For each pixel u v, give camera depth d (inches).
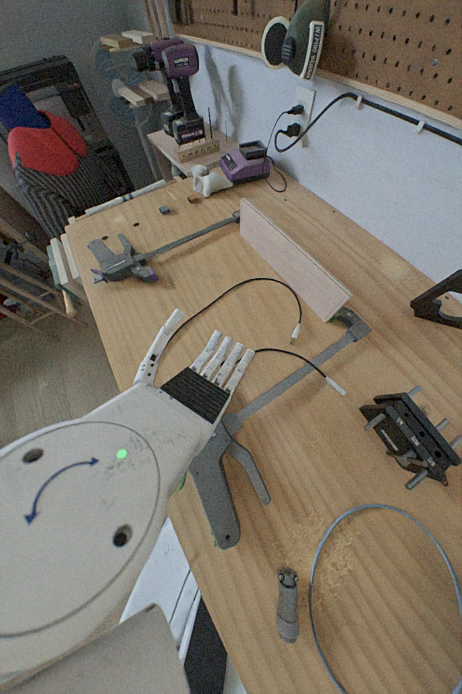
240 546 9.67
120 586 2.24
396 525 9.74
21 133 20.54
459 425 11.62
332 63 13.60
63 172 24.02
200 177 21.21
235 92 23.72
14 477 2.62
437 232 14.57
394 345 14.02
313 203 21.31
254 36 17.05
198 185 22.05
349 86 13.51
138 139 51.19
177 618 19.11
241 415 11.73
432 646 7.66
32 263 57.86
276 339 14.50
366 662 7.61
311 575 8.97
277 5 14.07
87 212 22.40
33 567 2.04
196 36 22.59
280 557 9.42
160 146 28.44
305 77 13.79
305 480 10.80
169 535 23.81
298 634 7.59
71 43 33.39
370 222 18.66
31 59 32.35
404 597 8.51
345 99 14.90
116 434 3.85
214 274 17.32
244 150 22.24
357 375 13.19
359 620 8.27
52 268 18.57
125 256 16.96
